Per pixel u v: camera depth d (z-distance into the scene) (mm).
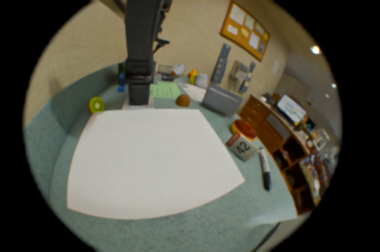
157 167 115
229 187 107
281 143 731
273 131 861
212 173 123
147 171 106
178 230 63
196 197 92
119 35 258
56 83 57
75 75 115
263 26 331
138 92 200
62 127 89
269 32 382
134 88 190
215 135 191
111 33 183
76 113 141
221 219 79
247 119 1298
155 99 299
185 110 240
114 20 134
